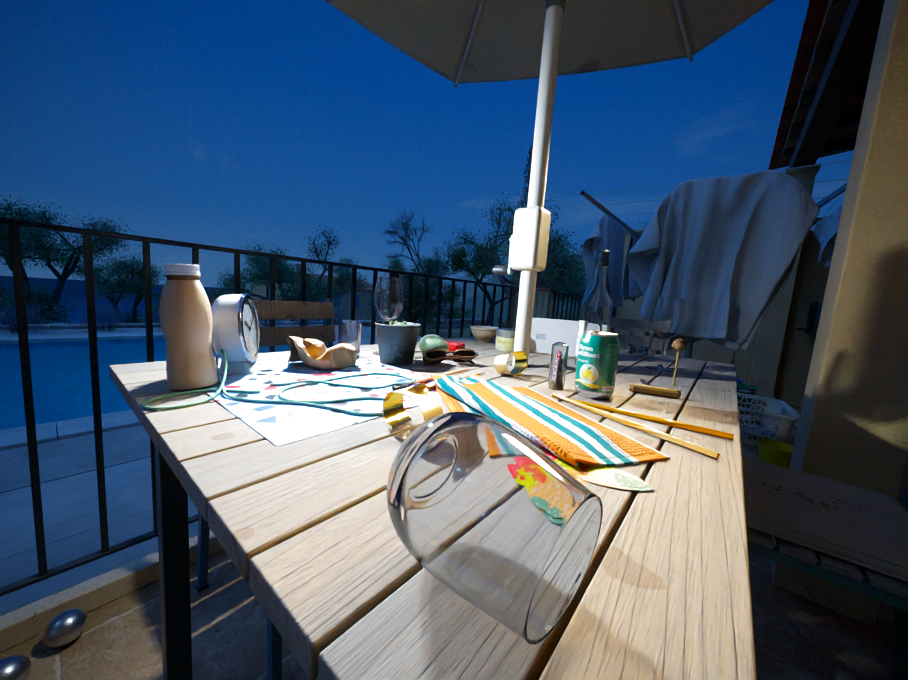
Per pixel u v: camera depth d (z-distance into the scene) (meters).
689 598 0.192
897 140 0.954
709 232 1.875
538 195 0.789
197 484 0.266
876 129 0.977
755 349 3.624
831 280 1.131
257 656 0.826
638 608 0.183
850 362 1.030
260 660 0.817
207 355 0.494
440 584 0.190
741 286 1.833
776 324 3.504
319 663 0.149
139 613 0.910
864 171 0.995
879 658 0.929
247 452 0.322
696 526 0.257
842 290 1.033
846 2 1.916
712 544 0.239
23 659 0.732
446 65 1.572
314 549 0.209
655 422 0.490
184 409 0.416
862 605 1.031
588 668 0.151
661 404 0.586
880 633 1.005
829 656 0.924
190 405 0.426
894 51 0.950
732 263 1.830
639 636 0.168
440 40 1.443
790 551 0.664
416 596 0.181
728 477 0.339
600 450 0.367
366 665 0.146
